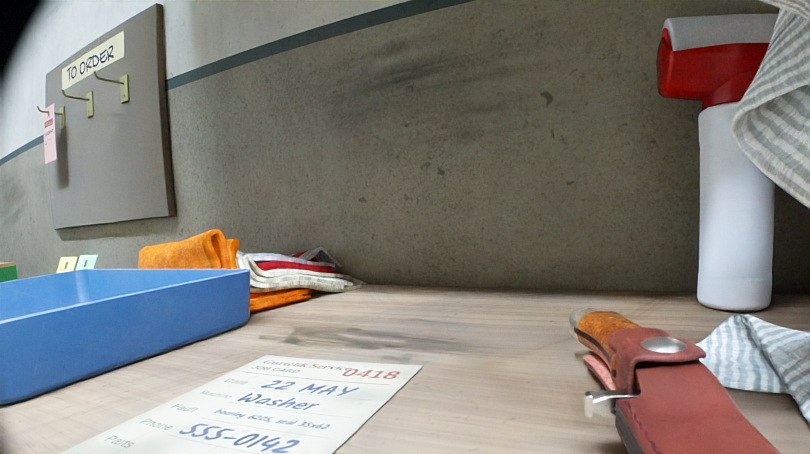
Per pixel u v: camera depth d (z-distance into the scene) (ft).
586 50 1.332
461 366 0.764
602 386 0.649
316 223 1.841
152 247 1.347
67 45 2.493
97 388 0.706
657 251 1.344
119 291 1.369
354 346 0.912
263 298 1.287
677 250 1.321
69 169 2.530
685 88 0.989
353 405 0.620
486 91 1.476
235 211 2.021
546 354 0.803
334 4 1.651
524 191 1.478
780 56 0.422
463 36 1.476
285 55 1.778
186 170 2.122
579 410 0.577
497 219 1.530
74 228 2.687
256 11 1.807
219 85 1.952
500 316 1.101
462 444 0.509
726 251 0.995
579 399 0.610
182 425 0.567
